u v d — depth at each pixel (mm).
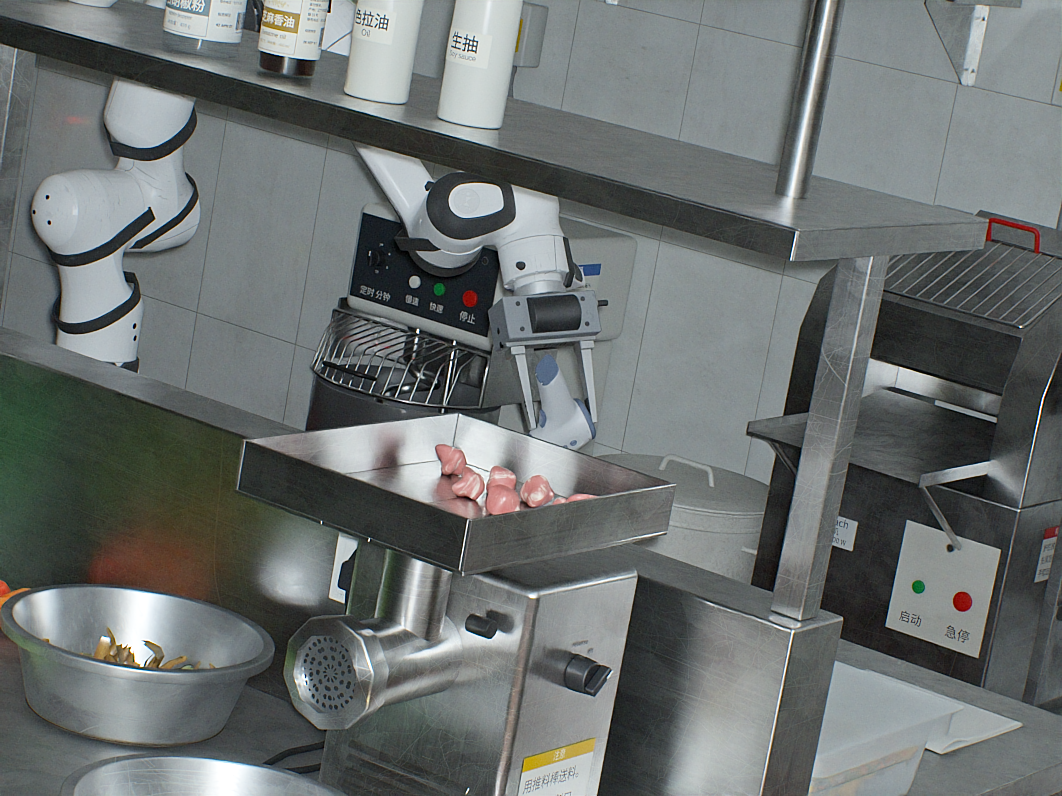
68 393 3389
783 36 6090
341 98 3027
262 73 3117
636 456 6048
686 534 5765
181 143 4000
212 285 6992
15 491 3446
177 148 3998
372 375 6240
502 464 2952
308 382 6849
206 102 6965
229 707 3061
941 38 5725
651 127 6283
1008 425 5313
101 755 2972
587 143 3021
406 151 2923
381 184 3940
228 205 6948
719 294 6216
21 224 7324
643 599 2969
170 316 7071
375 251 6054
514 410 6196
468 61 2970
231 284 6959
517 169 2850
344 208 6757
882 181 5985
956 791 3340
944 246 2926
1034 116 5790
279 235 6868
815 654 2923
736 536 5796
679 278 6268
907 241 2859
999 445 5325
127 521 3351
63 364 3434
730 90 6169
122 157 4062
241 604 3265
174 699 2987
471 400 6212
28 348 3483
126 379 3416
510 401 6027
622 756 2996
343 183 6754
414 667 2726
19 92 3466
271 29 3108
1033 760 3505
